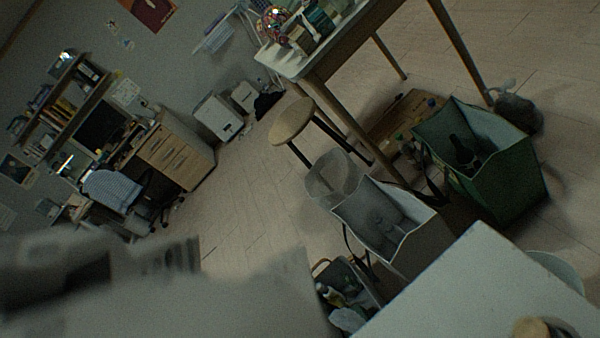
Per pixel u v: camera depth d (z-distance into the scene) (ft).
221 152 11.727
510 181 2.944
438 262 0.977
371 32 3.533
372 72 7.459
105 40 10.297
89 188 9.684
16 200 11.510
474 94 4.763
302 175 6.851
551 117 3.617
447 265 0.950
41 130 10.826
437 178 4.337
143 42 10.648
